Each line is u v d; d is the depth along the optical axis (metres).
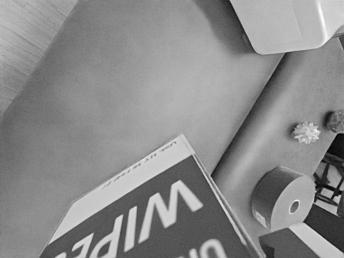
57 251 0.053
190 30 0.241
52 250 0.055
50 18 0.662
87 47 0.200
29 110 0.195
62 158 0.212
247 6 0.232
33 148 0.199
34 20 0.645
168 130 0.262
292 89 0.369
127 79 0.222
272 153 0.385
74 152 0.216
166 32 0.228
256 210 0.381
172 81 0.246
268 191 0.362
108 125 0.225
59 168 0.213
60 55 0.196
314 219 1.208
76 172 0.222
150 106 0.241
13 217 0.206
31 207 0.211
